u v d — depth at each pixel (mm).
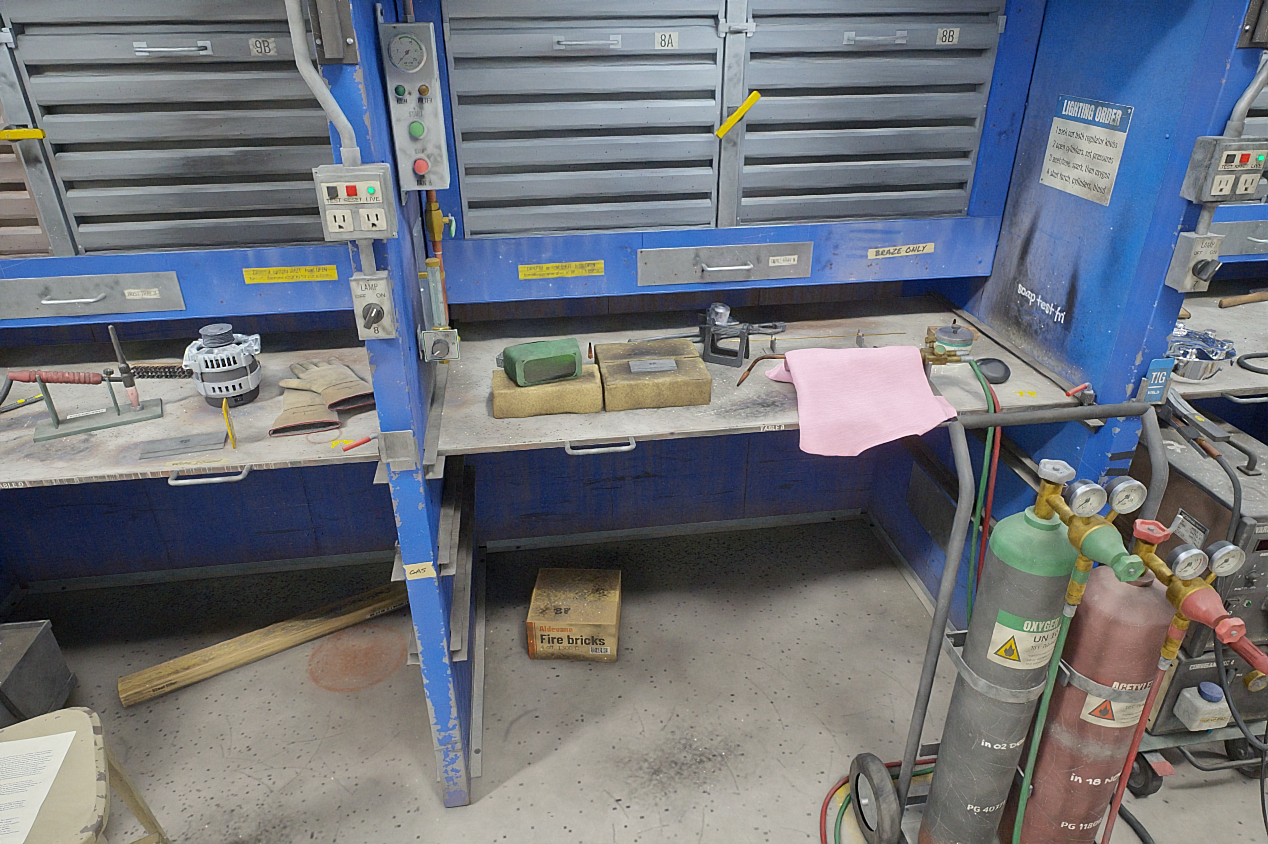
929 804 1684
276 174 1797
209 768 2034
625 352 1861
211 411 1754
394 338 1378
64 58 1607
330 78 1184
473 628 2411
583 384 1712
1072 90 1751
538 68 1739
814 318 2226
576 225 1901
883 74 1843
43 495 2507
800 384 1730
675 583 2656
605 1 1696
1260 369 1883
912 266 2052
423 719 2166
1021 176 1948
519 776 2007
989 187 1985
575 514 2816
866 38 1765
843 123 1921
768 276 2006
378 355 1387
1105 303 1698
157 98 1664
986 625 1420
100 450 1607
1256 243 2159
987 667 1443
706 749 2074
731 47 1759
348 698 2232
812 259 2006
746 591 2618
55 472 1535
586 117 1795
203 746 2093
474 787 1980
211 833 1876
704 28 1749
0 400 1595
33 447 1621
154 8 1590
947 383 1854
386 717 2173
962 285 2243
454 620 1827
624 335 2126
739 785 1980
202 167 1731
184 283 1820
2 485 1515
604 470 2751
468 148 1790
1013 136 1934
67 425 1681
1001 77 1866
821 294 2566
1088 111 1704
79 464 1561
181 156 1717
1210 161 1394
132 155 1705
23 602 2595
